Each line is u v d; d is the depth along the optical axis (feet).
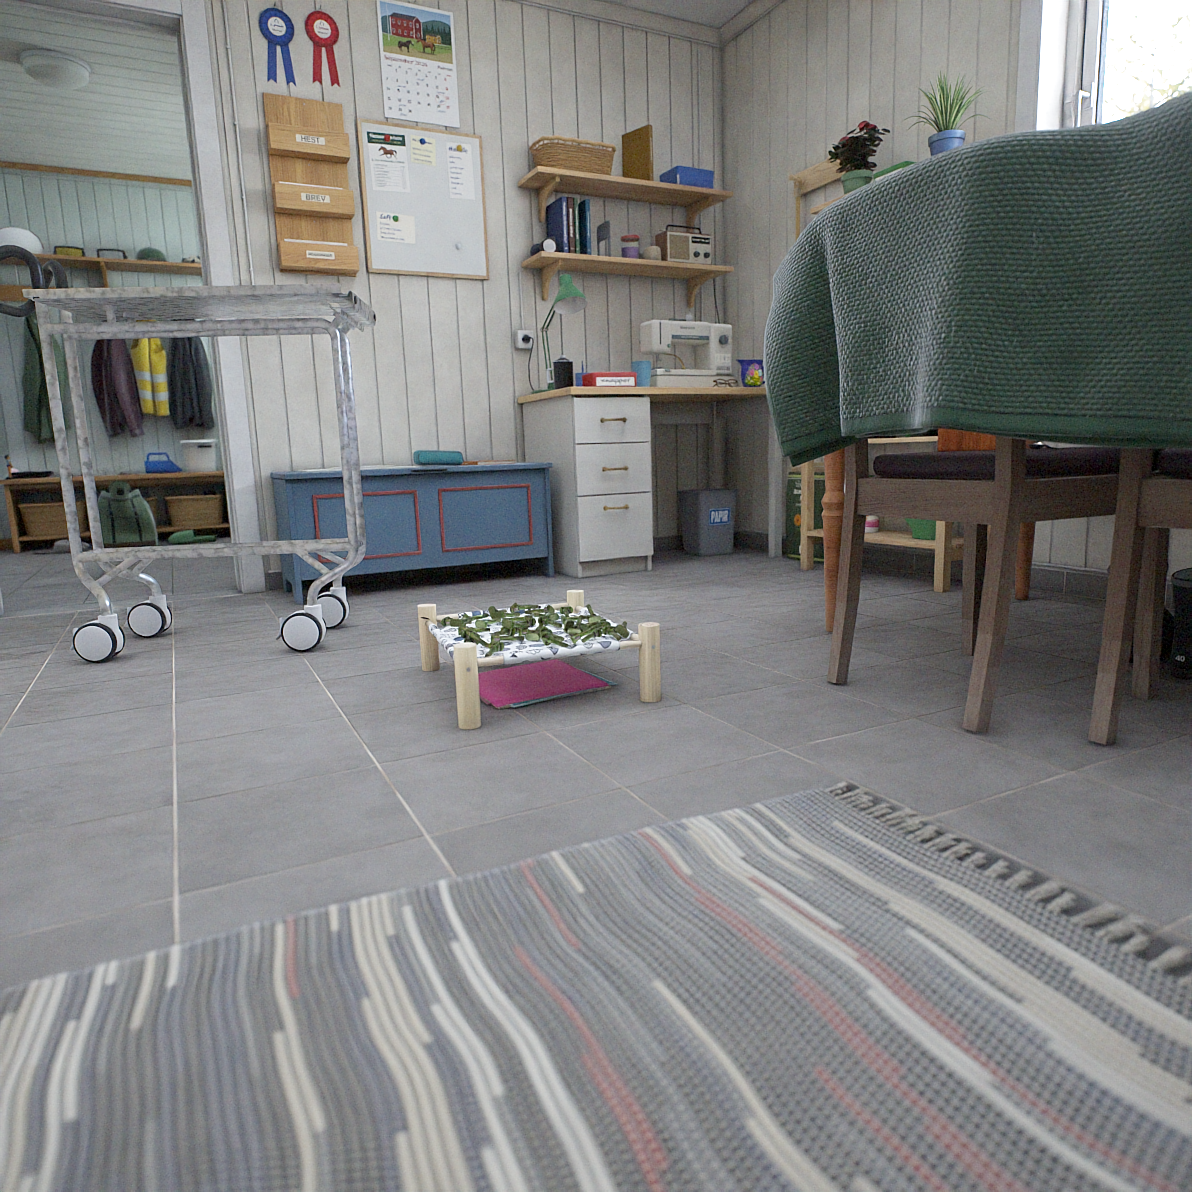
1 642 8.038
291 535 9.431
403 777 4.289
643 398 10.804
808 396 5.334
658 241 12.112
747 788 4.000
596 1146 1.949
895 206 4.545
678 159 12.477
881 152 10.081
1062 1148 1.897
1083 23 8.217
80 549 7.243
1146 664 5.082
